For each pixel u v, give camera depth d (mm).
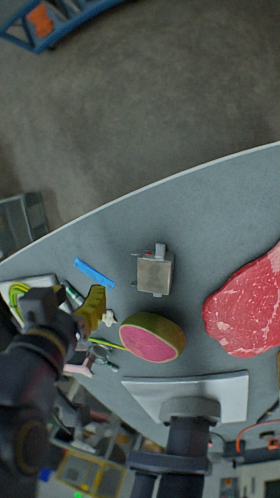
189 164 895
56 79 787
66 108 866
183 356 351
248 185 206
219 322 276
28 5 271
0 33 342
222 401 382
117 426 2409
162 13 524
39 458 54
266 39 487
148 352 300
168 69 695
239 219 226
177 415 364
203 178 216
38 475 51
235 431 511
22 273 352
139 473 284
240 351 296
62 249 302
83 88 801
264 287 237
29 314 120
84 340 162
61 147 975
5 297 376
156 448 2098
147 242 266
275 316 252
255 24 453
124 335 299
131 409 529
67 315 155
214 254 252
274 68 563
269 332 265
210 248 250
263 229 223
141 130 866
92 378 475
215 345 322
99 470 1681
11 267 354
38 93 837
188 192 226
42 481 1853
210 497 1302
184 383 367
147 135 872
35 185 1112
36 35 551
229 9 437
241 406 384
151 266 246
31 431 59
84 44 667
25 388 77
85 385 511
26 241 1324
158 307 309
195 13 495
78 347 415
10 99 867
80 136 930
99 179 1020
